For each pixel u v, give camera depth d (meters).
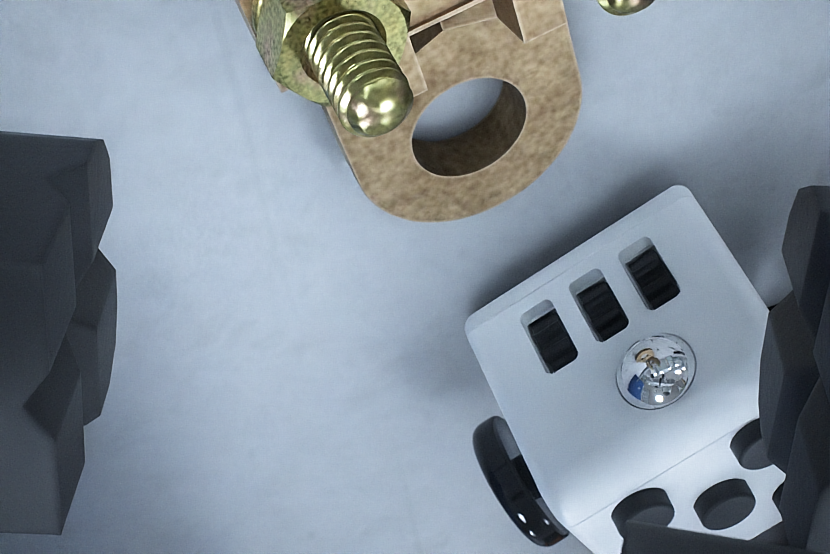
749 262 0.224
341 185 0.185
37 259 0.081
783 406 0.097
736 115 0.202
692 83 0.195
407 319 0.205
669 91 0.194
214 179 0.177
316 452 0.217
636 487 0.185
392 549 0.240
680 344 0.185
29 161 0.090
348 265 0.195
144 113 0.168
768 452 0.099
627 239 0.197
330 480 0.223
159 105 0.168
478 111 0.185
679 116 0.198
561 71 0.176
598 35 0.184
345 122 0.129
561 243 0.206
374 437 0.220
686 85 0.195
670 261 0.193
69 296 0.088
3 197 0.086
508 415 0.193
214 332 0.194
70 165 0.090
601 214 0.205
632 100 0.193
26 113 0.162
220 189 0.179
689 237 0.193
